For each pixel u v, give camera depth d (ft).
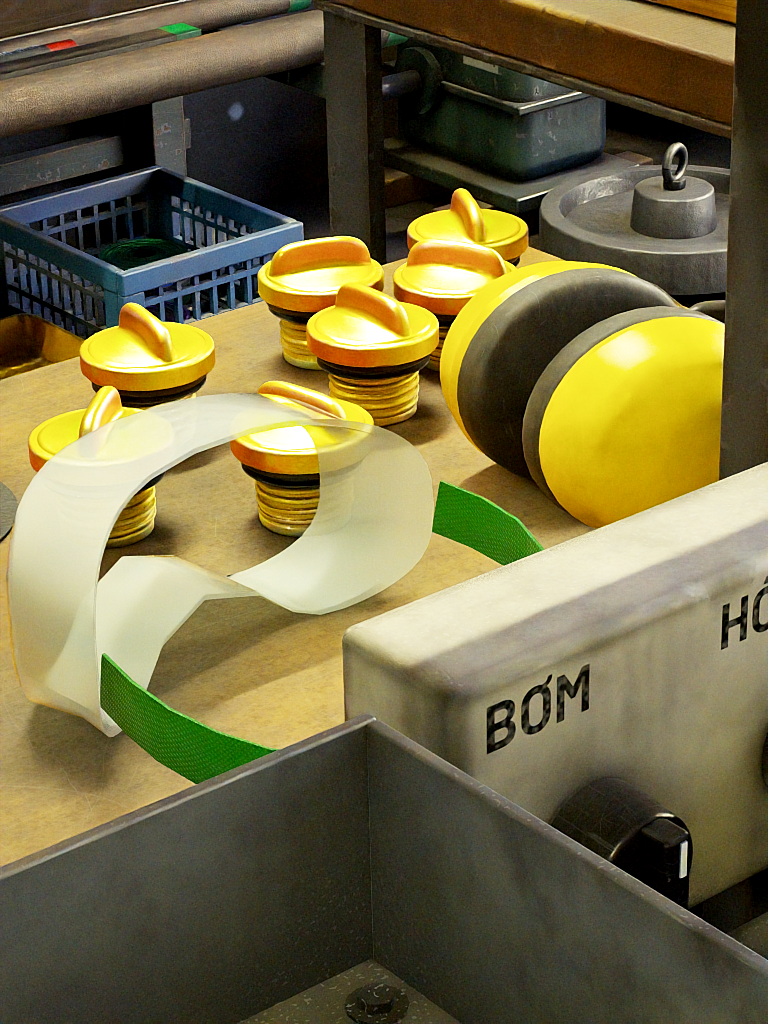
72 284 9.922
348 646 2.116
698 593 2.172
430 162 11.524
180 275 9.772
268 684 2.768
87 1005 1.865
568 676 2.099
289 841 1.940
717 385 2.921
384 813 1.963
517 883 1.849
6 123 8.968
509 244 3.627
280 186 11.755
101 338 3.325
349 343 3.301
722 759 2.266
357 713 2.134
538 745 2.104
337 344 3.300
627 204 11.076
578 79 3.963
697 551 2.229
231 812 1.892
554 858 1.804
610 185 11.184
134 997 1.892
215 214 10.467
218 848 1.895
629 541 2.249
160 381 3.243
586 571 2.200
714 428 2.924
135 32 10.001
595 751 2.152
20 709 2.732
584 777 2.154
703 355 2.920
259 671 2.794
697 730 2.230
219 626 2.888
